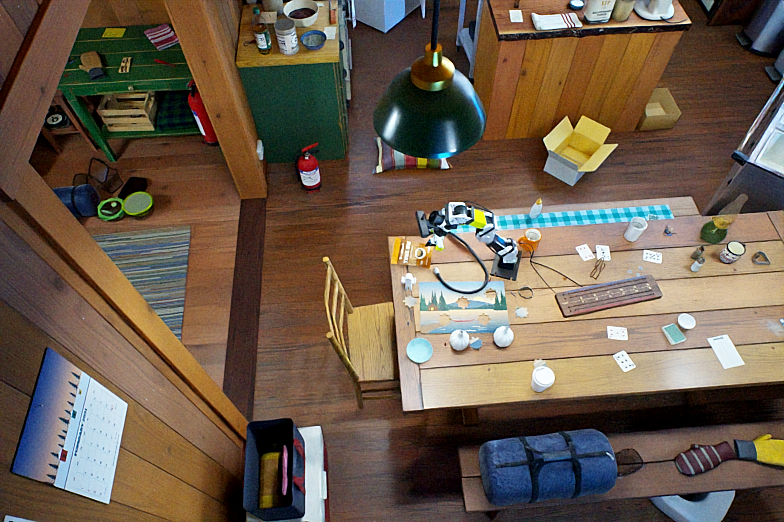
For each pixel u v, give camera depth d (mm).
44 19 1294
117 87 3522
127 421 1611
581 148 4069
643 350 2419
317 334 3310
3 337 1108
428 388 2334
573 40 3468
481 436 2972
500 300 2556
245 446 2232
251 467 2294
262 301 3436
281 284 3502
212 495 2325
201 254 3633
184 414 2069
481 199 3863
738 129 4212
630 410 3042
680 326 2481
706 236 2747
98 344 1477
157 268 3569
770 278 2612
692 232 2762
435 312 2525
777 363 2380
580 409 3047
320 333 3313
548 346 2434
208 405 2355
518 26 3416
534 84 3747
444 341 2452
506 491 2209
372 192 3907
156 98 4022
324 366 3199
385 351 2756
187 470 2059
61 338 1309
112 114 3843
